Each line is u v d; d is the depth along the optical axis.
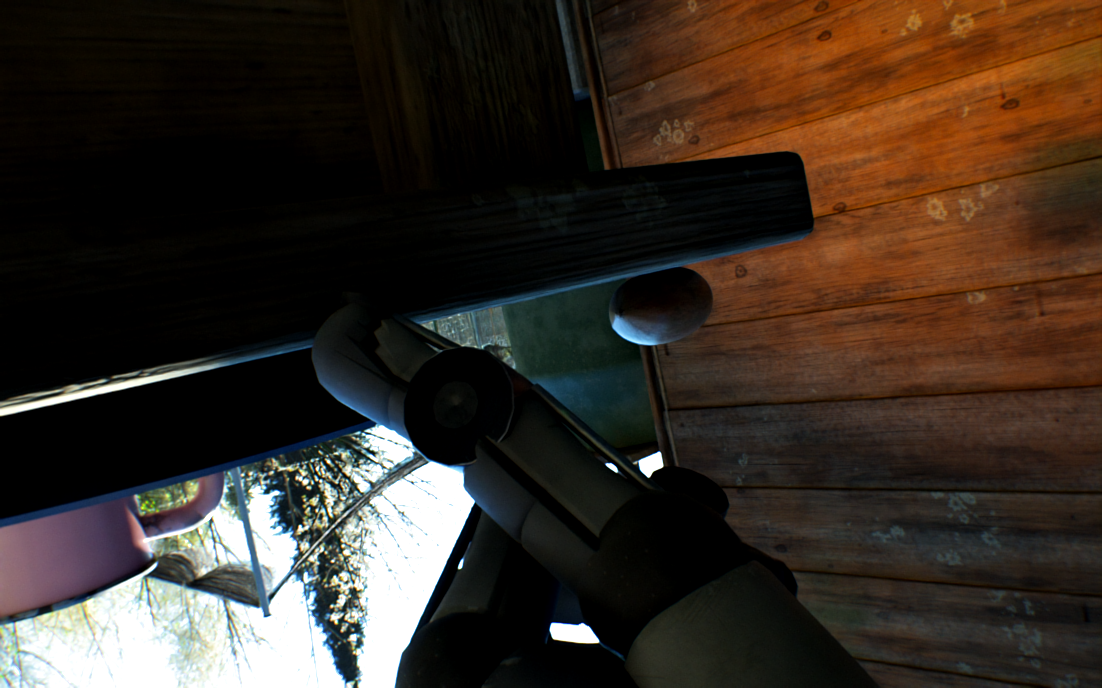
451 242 0.184
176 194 0.202
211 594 6.377
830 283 1.478
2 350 0.131
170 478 0.180
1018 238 1.274
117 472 0.184
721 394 1.663
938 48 1.301
